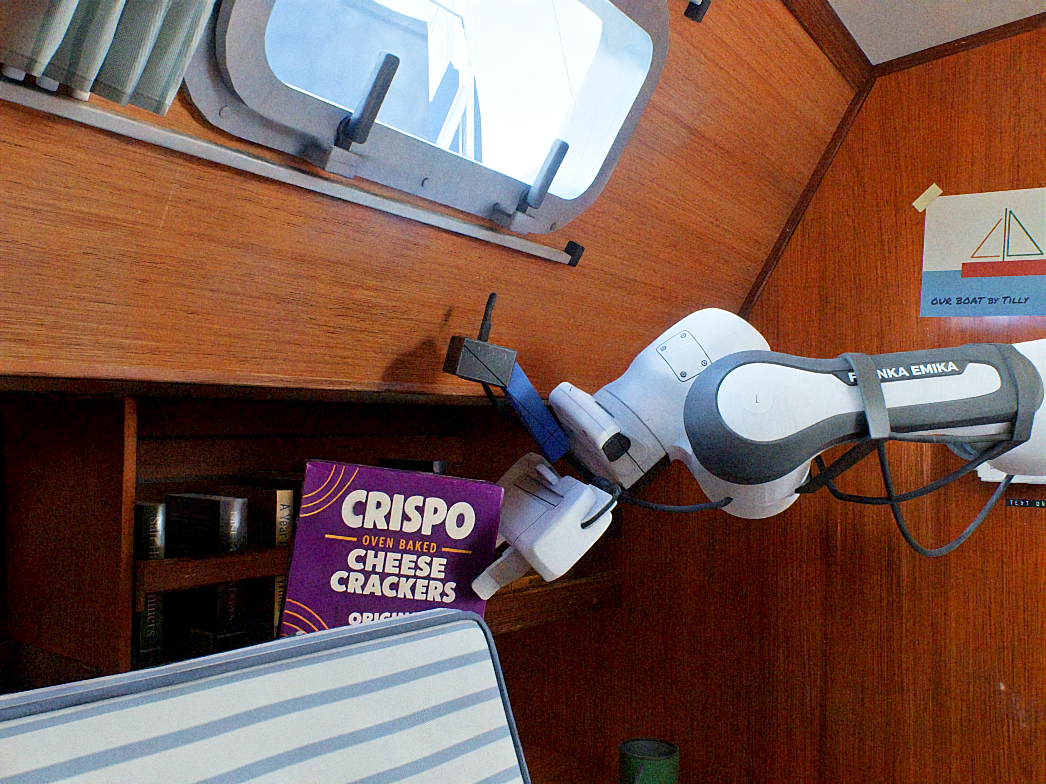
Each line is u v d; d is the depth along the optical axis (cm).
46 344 57.3
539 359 102.8
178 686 42.8
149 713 40.9
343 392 93.1
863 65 125.4
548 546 73.7
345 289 74.2
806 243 133.9
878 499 74.2
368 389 82.4
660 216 106.5
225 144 59.3
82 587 93.9
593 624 154.6
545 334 101.0
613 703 151.8
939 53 122.9
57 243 54.5
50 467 98.8
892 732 124.7
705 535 142.4
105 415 92.1
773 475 71.3
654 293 115.5
